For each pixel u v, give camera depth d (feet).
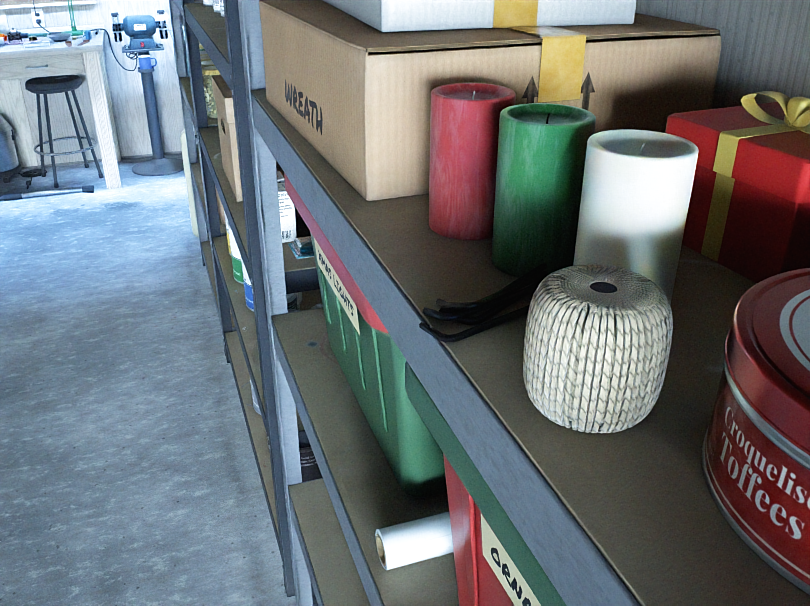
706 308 1.669
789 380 0.955
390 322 1.861
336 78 2.350
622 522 1.081
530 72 2.279
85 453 7.849
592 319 1.169
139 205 14.539
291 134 2.974
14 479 7.469
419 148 2.259
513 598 1.823
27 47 13.884
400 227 2.096
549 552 1.175
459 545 2.273
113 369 9.310
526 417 1.310
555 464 1.198
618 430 1.265
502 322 1.596
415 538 2.620
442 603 2.527
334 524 4.640
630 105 2.467
